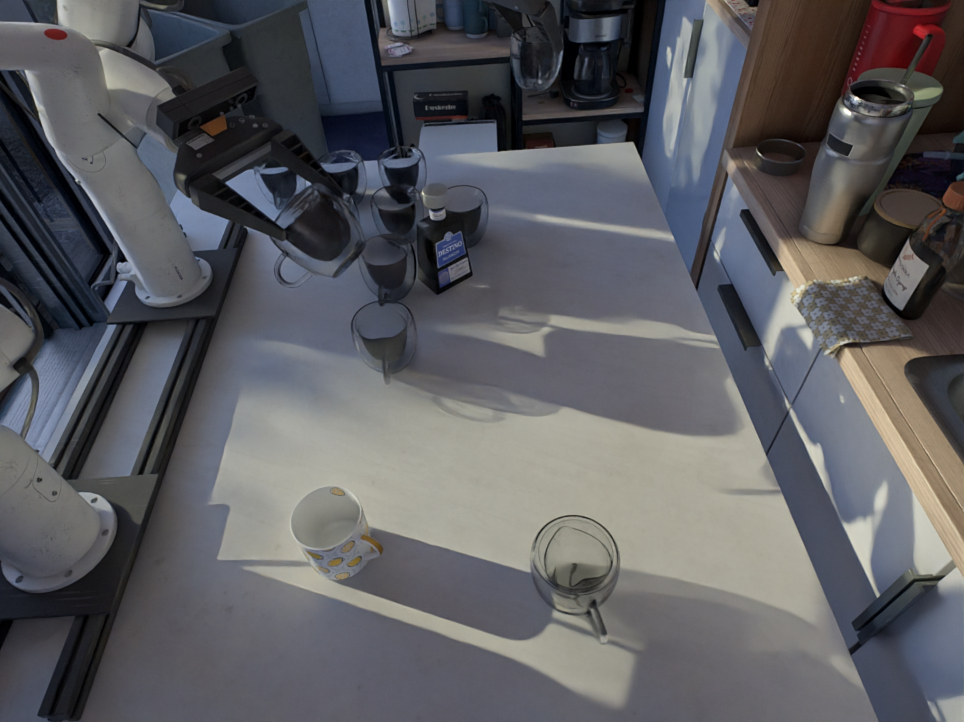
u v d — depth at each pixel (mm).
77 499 715
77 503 712
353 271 1125
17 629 717
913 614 659
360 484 824
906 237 769
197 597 732
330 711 643
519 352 969
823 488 823
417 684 656
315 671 670
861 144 739
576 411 886
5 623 711
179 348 971
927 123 1023
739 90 998
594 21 1945
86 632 680
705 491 790
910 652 668
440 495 806
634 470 816
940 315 754
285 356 990
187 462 862
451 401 910
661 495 790
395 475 830
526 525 772
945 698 619
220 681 668
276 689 660
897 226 766
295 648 687
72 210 2278
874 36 848
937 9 801
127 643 700
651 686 643
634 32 2240
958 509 585
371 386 938
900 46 834
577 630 684
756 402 1012
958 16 901
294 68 1885
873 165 754
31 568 694
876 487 709
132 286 1071
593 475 814
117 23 747
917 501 641
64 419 930
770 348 950
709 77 1605
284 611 715
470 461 839
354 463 847
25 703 663
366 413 904
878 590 718
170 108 663
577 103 2143
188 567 758
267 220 703
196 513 807
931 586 622
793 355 880
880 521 705
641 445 842
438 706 641
